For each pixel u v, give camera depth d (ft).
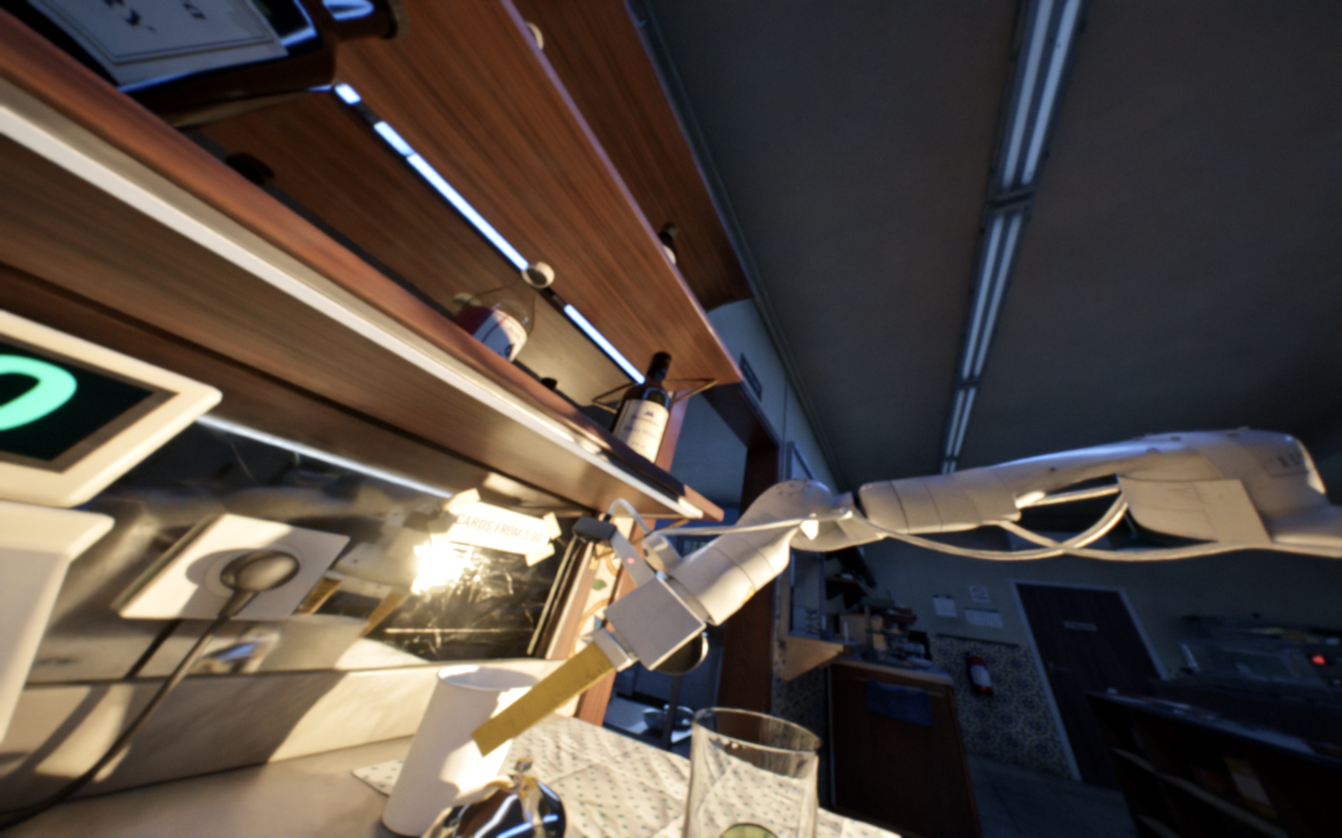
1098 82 3.435
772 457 6.018
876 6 3.205
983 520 1.094
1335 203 4.015
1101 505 12.280
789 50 3.526
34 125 0.404
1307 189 3.939
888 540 16.051
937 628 13.485
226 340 0.849
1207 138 3.682
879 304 6.085
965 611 13.457
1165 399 7.200
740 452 11.111
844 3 3.215
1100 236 4.654
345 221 1.222
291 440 1.040
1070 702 11.133
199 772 0.813
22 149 0.467
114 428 0.441
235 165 1.015
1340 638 9.837
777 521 1.133
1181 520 0.944
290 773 0.874
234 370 0.963
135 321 0.842
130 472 0.810
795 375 7.929
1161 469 0.955
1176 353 6.152
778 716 4.411
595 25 1.741
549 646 1.670
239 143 1.028
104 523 0.378
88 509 0.762
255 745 0.886
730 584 1.067
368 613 1.138
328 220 1.182
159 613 0.777
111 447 0.439
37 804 0.622
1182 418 7.648
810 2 3.236
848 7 3.232
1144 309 5.495
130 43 0.523
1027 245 4.882
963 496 1.094
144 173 0.460
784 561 1.176
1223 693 6.472
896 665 6.788
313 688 0.984
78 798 0.698
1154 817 7.361
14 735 0.652
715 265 2.859
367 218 1.280
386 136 1.371
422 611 1.266
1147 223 4.447
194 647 0.773
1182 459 0.915
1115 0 3.002
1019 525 14.429
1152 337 5.928
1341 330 5.362
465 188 1.501
